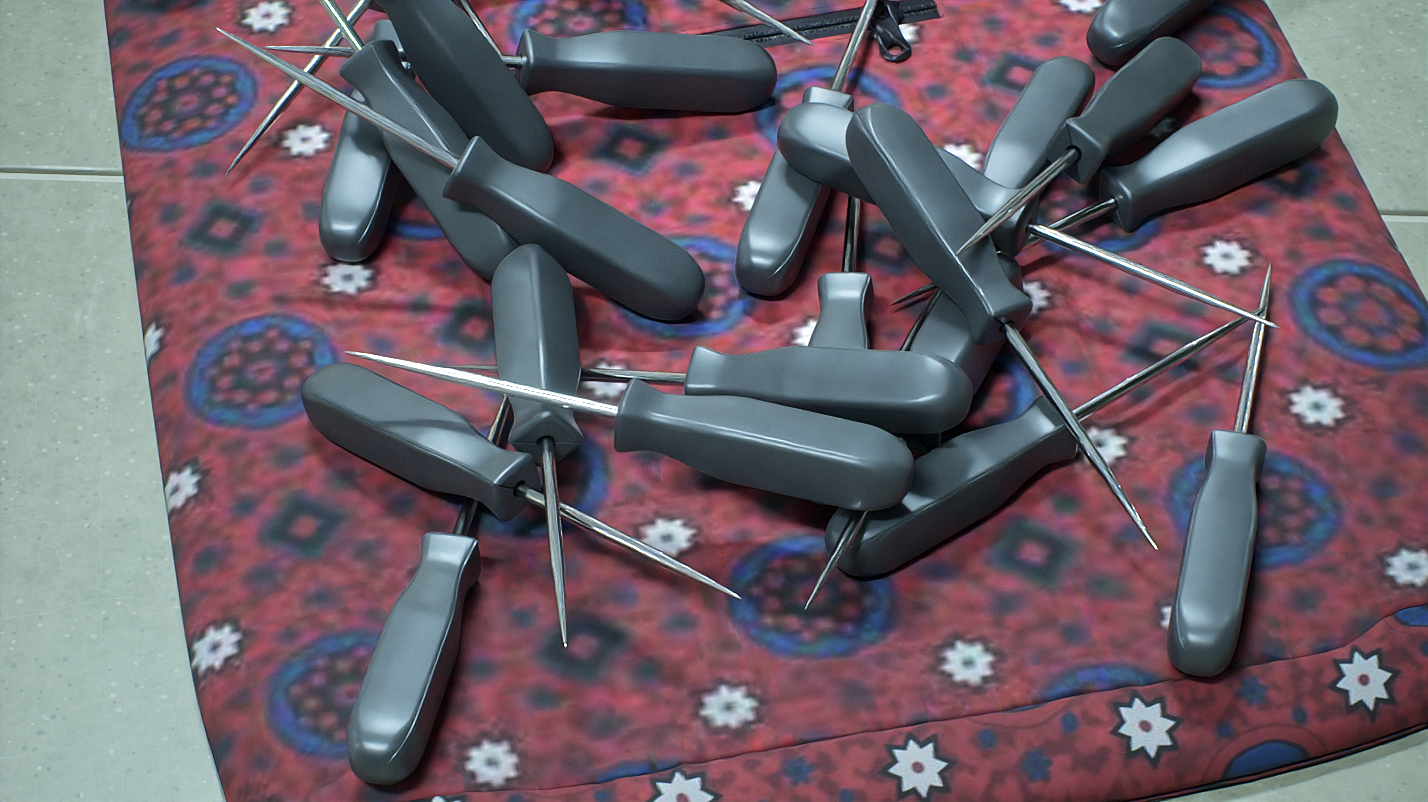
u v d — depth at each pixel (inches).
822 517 38.87
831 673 37.28
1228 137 42.06
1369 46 45.61
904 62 44.18
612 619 37.85
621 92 42.81
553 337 39.05
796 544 38.57
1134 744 36.84
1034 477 39.29
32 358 41.68
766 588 38.14
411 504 38.98
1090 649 37.55
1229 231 42.09
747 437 37.30
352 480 39.25
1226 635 36.75
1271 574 38.28
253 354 40.66
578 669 37.36
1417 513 38.94
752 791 36.34
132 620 38.85
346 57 42.05
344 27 41.52
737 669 37.34
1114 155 42.03
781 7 44.94
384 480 39.24
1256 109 42.36
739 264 40.89
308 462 39.47
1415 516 38.90
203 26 44.94
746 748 36.60
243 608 38.12
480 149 40.36
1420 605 38.04
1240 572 37.29
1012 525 38.81
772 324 40.96
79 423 40.94
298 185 42.61
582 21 44.78
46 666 38.40
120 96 44.50
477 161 40.28
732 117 43.49
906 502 37.98
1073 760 36.75
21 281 42.59
